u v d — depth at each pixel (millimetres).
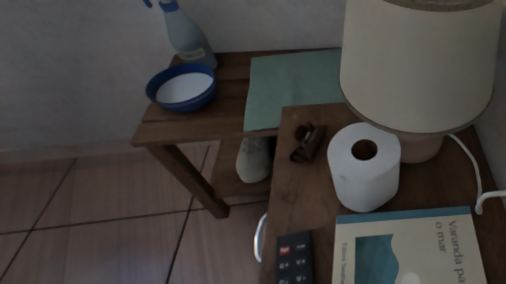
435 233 469
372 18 327
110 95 974
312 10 886
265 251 448
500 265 464
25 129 1011
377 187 453
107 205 1032
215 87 761
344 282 415
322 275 434
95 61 882
